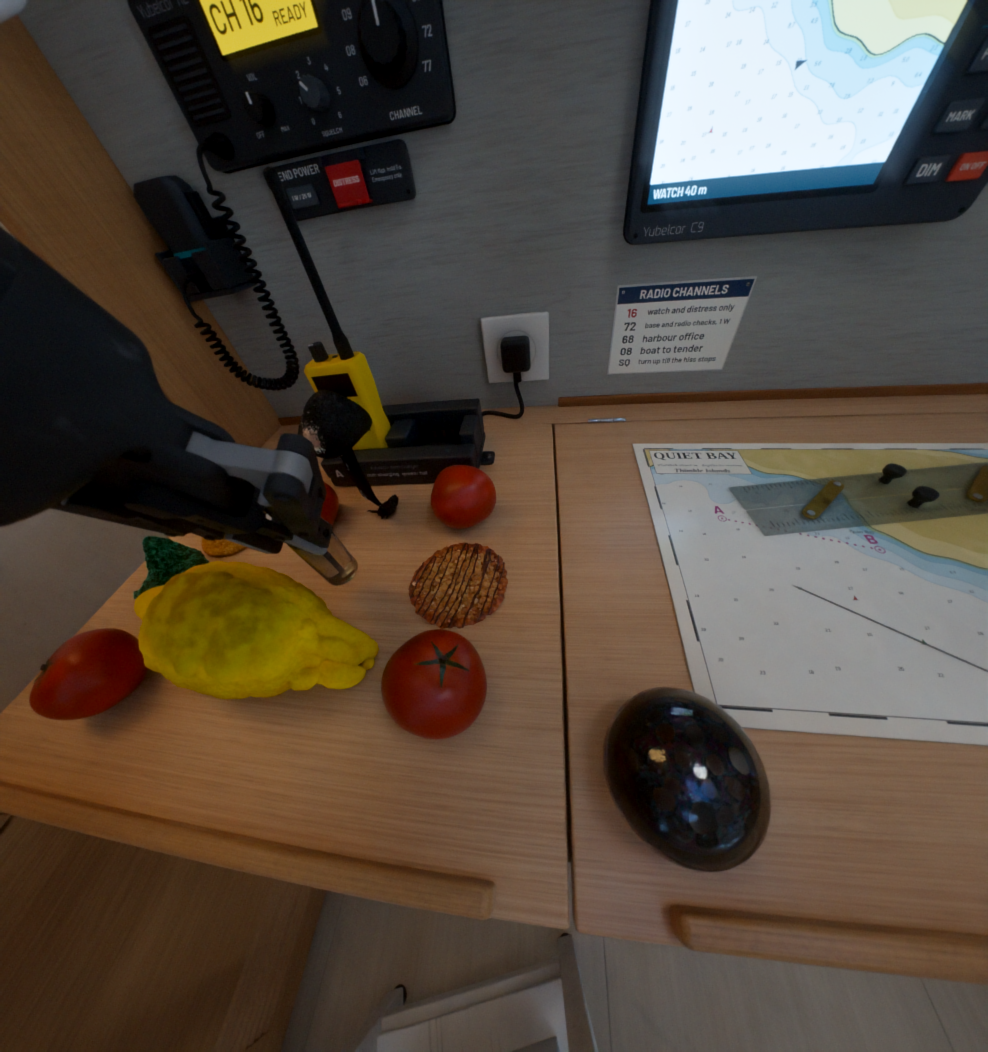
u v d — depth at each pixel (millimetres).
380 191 300
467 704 176
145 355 91
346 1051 424
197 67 241
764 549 266
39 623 558
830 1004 517
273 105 256
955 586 225
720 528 286
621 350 400
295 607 206
